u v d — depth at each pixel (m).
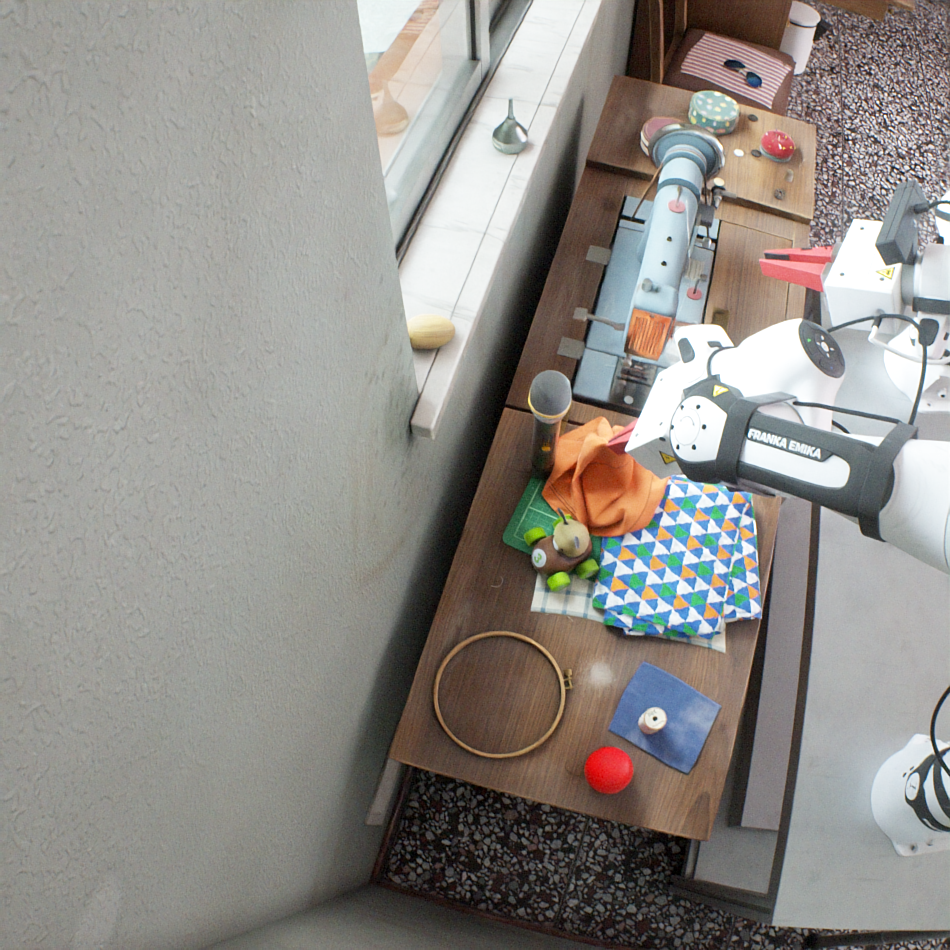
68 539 0.345
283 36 0.393
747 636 1.110
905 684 1.087
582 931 1.607
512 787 1.036
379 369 0.769
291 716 0.774
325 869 1.119
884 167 2.521
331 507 0.739
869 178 2.493
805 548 1.695
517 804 1.730
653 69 1.976
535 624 1.126
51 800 0.365
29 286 0.273
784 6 1.987
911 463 0.581
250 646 0.620
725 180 1.436
